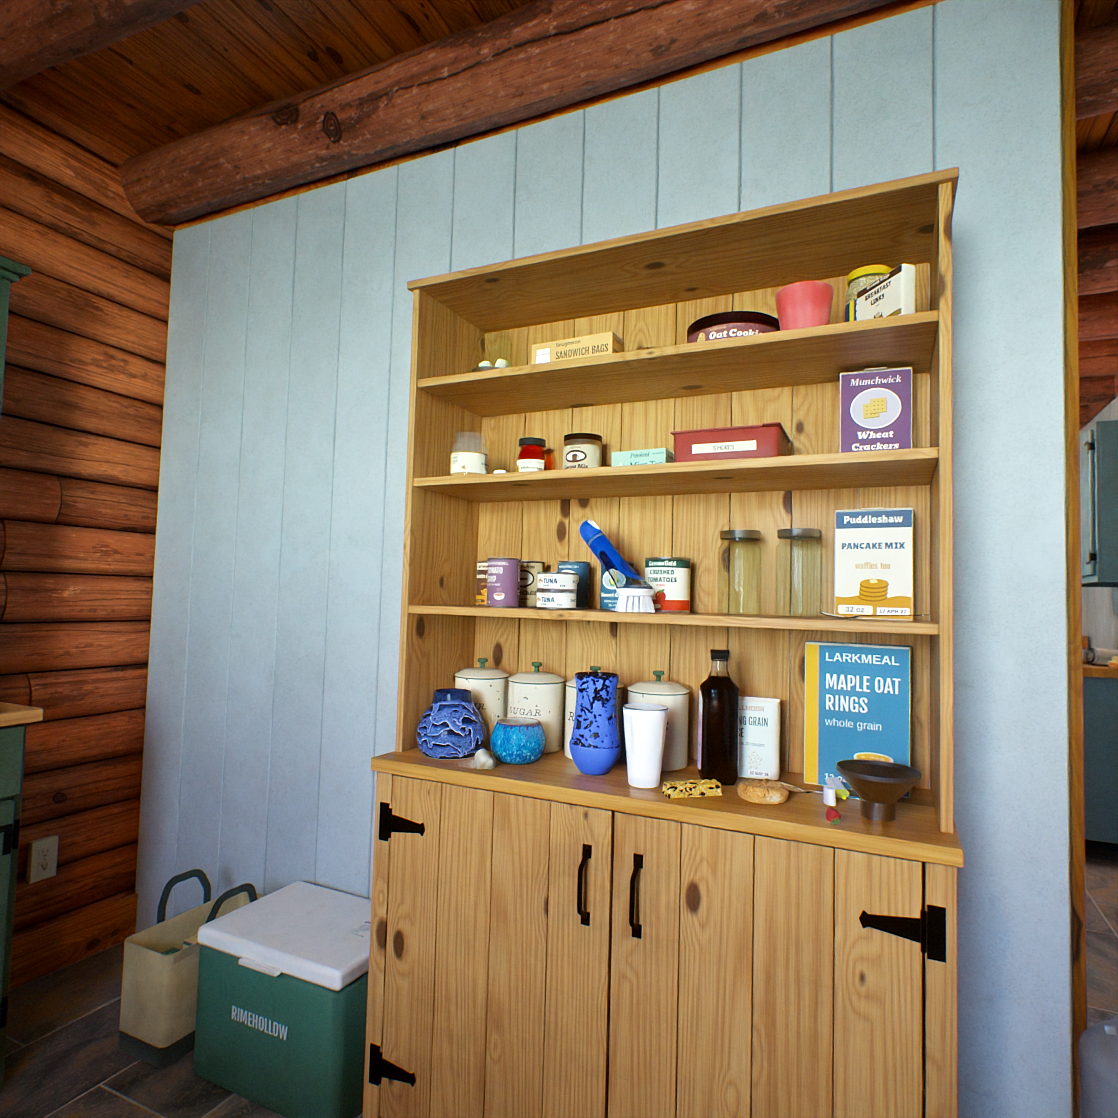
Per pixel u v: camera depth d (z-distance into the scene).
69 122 2.173
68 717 2.186
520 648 1.767
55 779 2.143
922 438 1.406
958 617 1.370
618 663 1.653
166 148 2.233
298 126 1.993
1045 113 1.359
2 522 2.023
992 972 1.312
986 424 1.370
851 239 1.340
